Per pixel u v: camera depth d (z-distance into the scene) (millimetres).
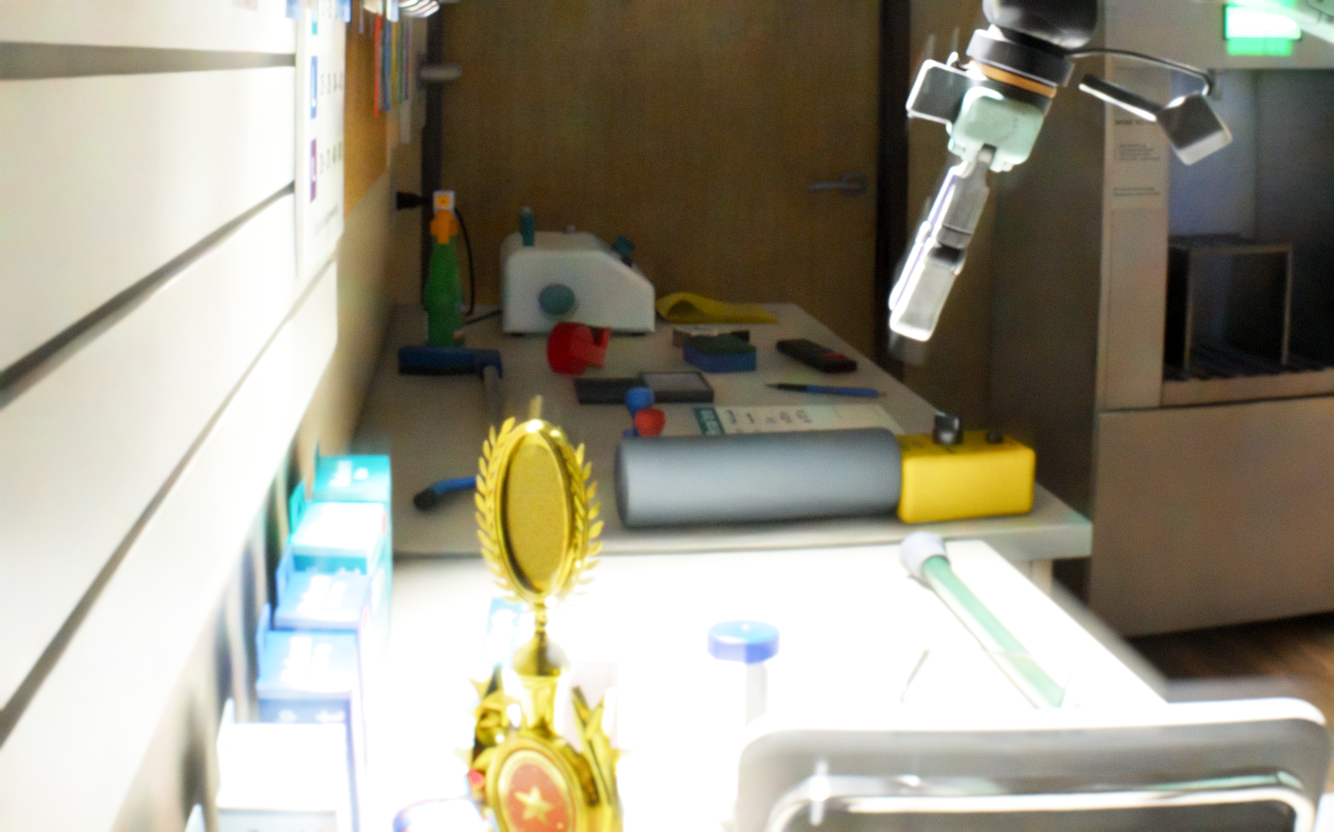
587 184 3543
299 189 851
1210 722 477
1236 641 2923
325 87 963
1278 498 2985
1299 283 3218
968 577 1066
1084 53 676
